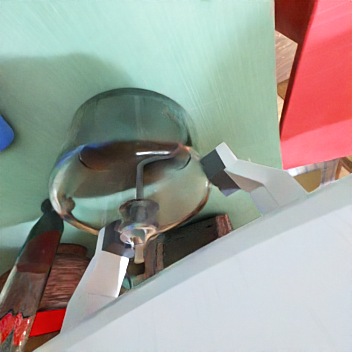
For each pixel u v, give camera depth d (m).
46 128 0.128
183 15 0.095
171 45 0.103
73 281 0.205
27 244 0.151
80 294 0.095
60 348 0.074
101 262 0.104
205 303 0.050
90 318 0.073
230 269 0.050
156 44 0.102
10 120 0.122
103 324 0.067
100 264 0.103
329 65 0.233
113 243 0.104
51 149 0.140
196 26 0.099
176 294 0.056
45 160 0.146
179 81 0.116
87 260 0.234
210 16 0.097
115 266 0.109
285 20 0.399
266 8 0.099
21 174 0.153
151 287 0.063
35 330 0.251
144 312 0.060
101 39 0.098
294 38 0.399
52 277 0.199
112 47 0.100
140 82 0.114
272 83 0.127
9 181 0.157
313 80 0.243
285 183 0.062
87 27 0.094
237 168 0.077
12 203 0.176
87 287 0.097
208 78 0.118
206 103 0.129
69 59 0.102
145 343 0.055
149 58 0.106
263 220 0.053
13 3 0.087
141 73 0.110
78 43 0.098
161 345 0.052
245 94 0.129
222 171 0.083
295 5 0.366
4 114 0.119
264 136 0.159
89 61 0.103
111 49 0.101
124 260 0.113
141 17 0.094
